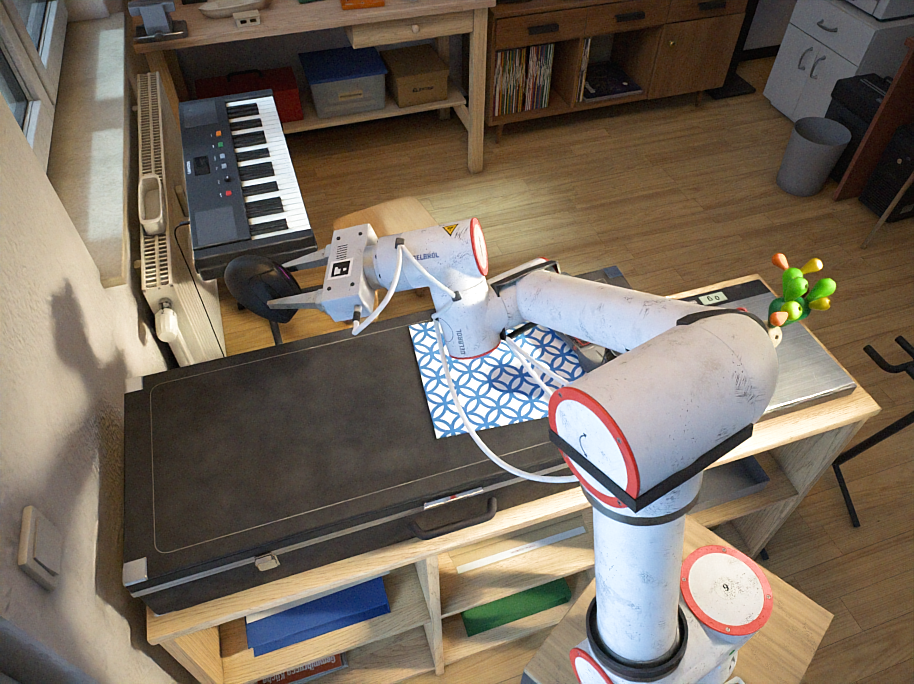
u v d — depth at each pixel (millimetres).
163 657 1166
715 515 1544
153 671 1101
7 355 861
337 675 1625
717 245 2819
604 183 3110
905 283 2672
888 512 2002
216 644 1313
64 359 1051
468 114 3070
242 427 1112
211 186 1700
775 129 3437
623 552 648
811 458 1514
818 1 3093
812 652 999
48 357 990
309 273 2683
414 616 1387
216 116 1926
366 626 1372
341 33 3084
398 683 1677
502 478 1074
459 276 881
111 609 992
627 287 1345
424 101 3085
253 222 1627
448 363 1204
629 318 740
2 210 957
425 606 1400
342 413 1133
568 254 2773
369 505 1019
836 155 2878
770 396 597
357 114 3028
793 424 1293
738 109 3568
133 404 1142
